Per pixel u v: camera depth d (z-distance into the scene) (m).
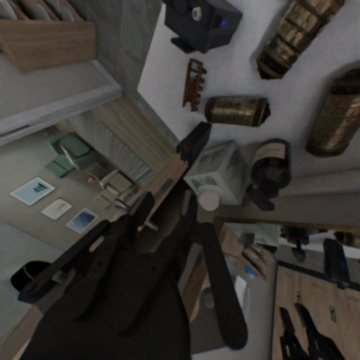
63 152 3.370
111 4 0.843
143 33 0.873
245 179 0.317
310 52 0.162
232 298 0.057
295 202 0.270
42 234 3.198
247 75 0.208
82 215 3.731
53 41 0.875
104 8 0.879
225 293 0.059
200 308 0.061
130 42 0.957
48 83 0.965
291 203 0.275
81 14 0.985
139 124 1.623
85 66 1.151
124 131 1.926
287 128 0.234
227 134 0.303
